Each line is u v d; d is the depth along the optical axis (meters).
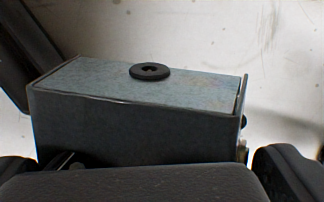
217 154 0.098
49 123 0.110
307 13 0.231
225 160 0.098
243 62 0.236
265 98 0.245
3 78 0.165
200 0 0.223
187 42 0.230
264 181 0.109
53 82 0.111
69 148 0.112
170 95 0.104
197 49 0.232
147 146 0.103
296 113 0.249
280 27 0.232
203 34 0.229
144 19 0.224
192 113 0.095
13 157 0.106
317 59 0.240
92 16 0.221
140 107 0.098
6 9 0.178
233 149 0.097
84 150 0.111
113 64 0.127
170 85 0.111
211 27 0.228
